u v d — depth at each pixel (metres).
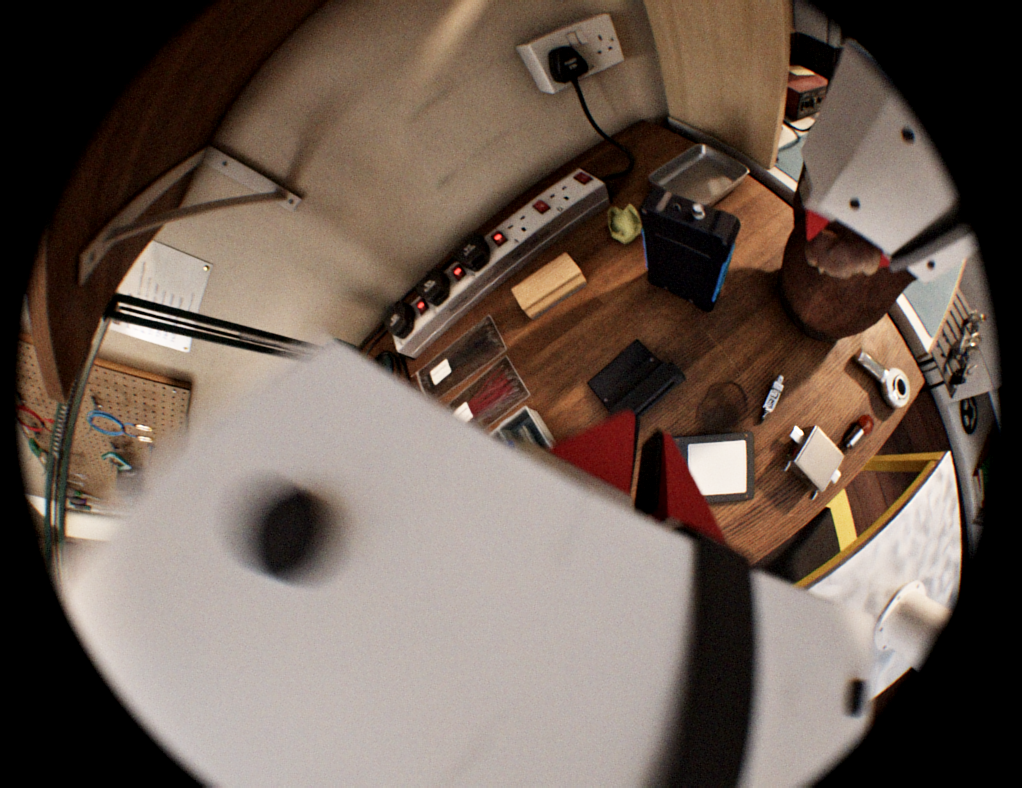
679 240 0.200
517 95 0.275
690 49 0.155
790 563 0.396
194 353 0.332
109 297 0.071
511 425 0.346
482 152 0.345
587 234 0.360
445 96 0.246
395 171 0.317
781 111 0.134
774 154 0.202
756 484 0.215
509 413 0.365
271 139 0.184
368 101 0.211
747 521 0.211
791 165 0.207
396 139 0.276
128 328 0.191
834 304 0.134
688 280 0.243
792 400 0.208
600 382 0.312
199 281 0.256
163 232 0.161
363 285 0.459
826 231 0.089
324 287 0.418
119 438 0.259
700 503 0.050
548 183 0.414
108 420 0.215
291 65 0.118
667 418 0.275
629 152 0.339
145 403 0.286
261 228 0.272
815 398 0.193
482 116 0.291
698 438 0.249
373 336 0.542
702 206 0.162
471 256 0.363
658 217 0.192
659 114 0.343
